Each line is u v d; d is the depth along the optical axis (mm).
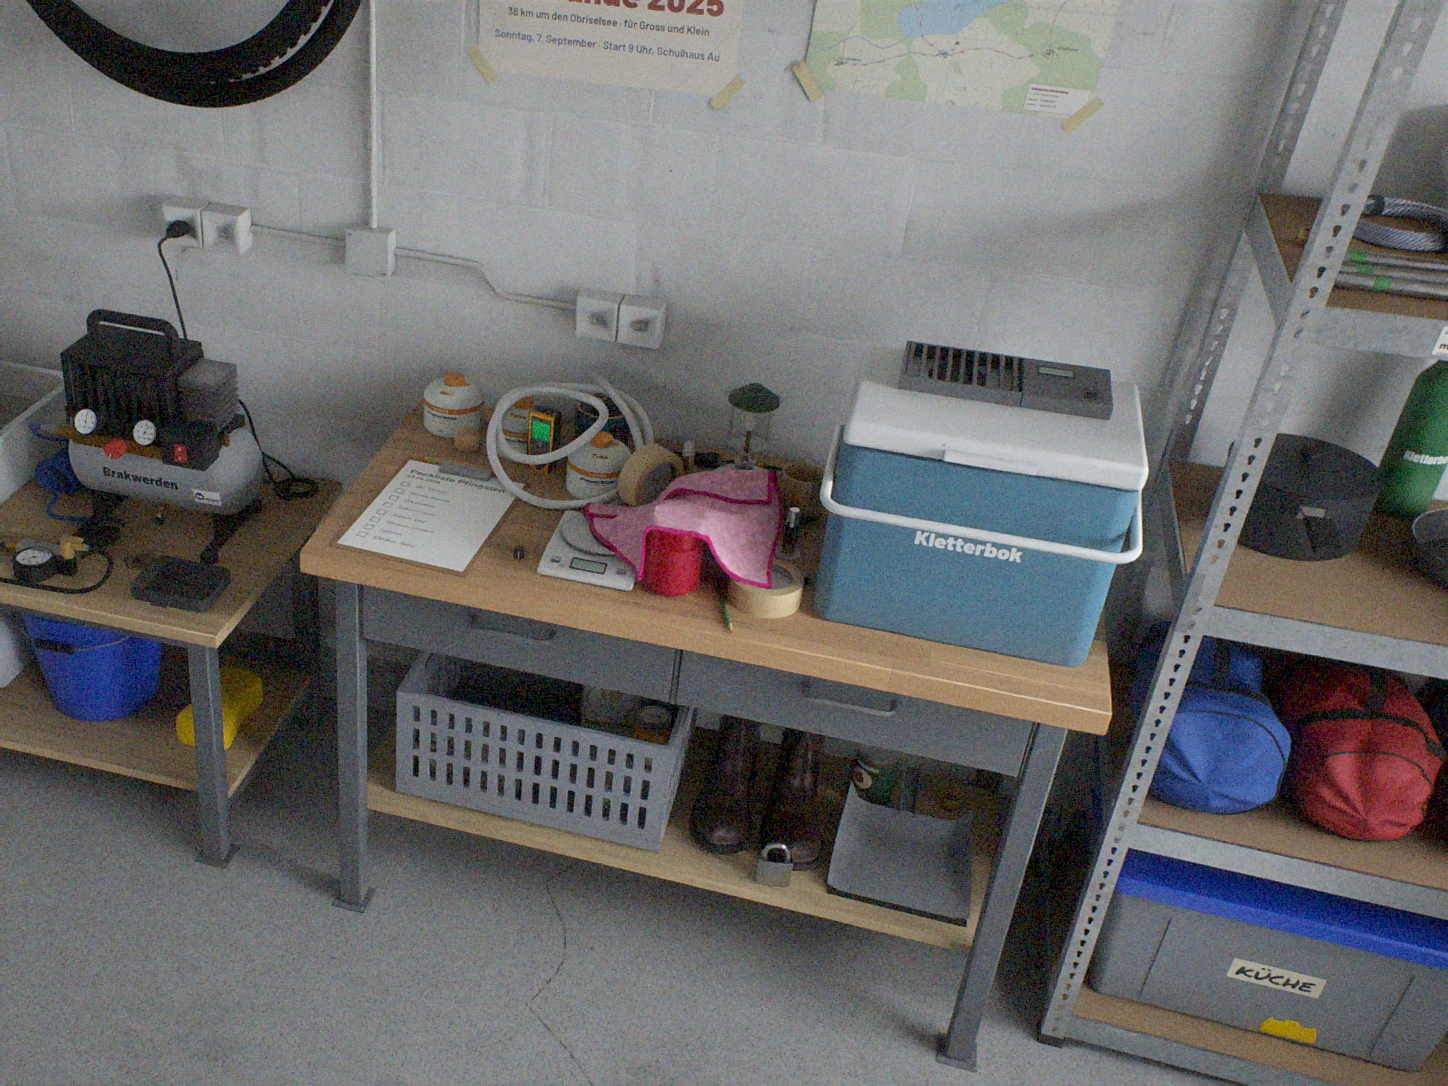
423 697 2577
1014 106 2304
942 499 2100
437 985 2630
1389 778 2237
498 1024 2566
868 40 2312
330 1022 2553
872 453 2093
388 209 2670
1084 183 2335
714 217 2517
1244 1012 2532
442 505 2476
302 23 2415
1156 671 2217
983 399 2148
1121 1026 2546
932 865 2628
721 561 2233
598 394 2619
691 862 2603
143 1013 2553
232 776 2852
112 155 2772
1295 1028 2520
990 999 2674
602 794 2576
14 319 3015
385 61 2539
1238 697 2316
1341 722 2298
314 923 2737
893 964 2728
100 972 2623
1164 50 2218
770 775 2809
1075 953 2486
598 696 2788
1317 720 2312
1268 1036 2551
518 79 2490
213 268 2830
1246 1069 2511
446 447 2655
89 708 2945
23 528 2770
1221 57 2203
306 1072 2467
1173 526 2311
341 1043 2518
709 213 2515
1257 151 2252
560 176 2553
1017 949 2778
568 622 2270
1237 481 2018
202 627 2535
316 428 2948
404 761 2664
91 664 2870
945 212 2412
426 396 2674
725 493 2371
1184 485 2411
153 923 2721
